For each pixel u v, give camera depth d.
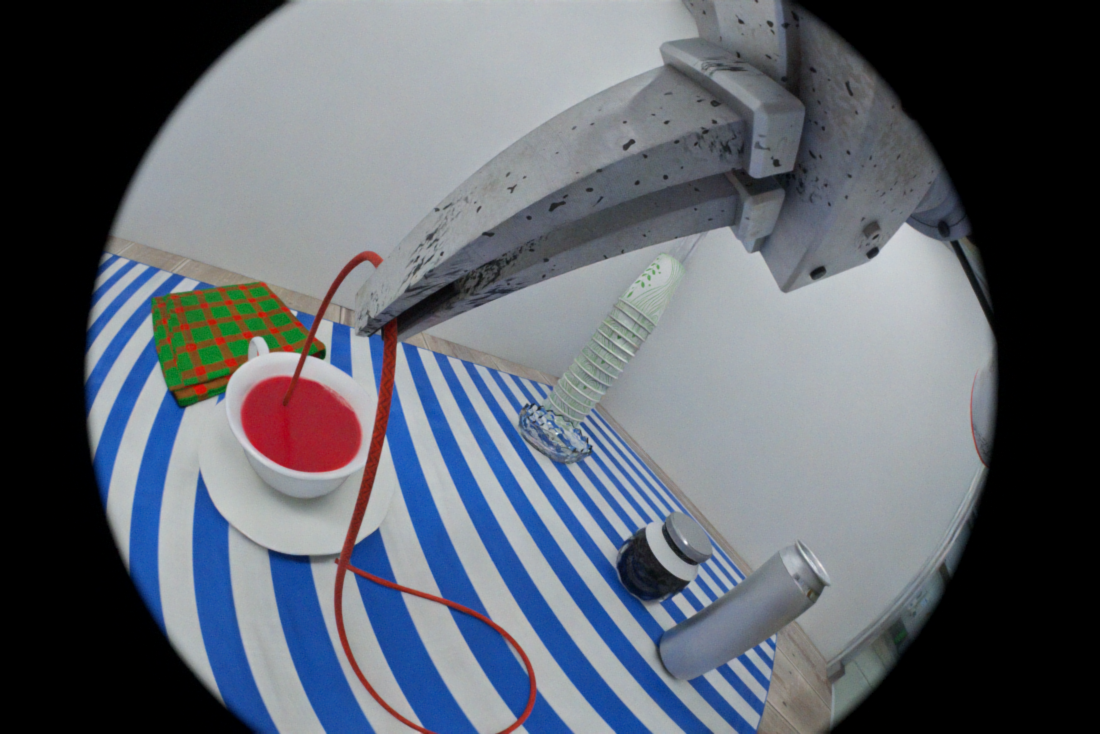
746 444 0.520
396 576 0.148
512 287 0.072
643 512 0.413
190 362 0.120
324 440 0.147
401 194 0.333
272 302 0.252
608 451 0.539
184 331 0.126
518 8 0.183
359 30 0.123
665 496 0.513
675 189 0.052
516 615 0.170
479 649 0.132
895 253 0.280
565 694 0.121
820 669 0.168
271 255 0.271
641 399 0.709
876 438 0.313
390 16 0.126
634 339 0.464
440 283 0.063
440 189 0.357
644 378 0.715
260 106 0.125
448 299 0.074
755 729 0.079
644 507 0.428
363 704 0.061
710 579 0.335
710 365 0.608
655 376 0.696
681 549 0.227
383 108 0.236
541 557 0.236
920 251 0.212
